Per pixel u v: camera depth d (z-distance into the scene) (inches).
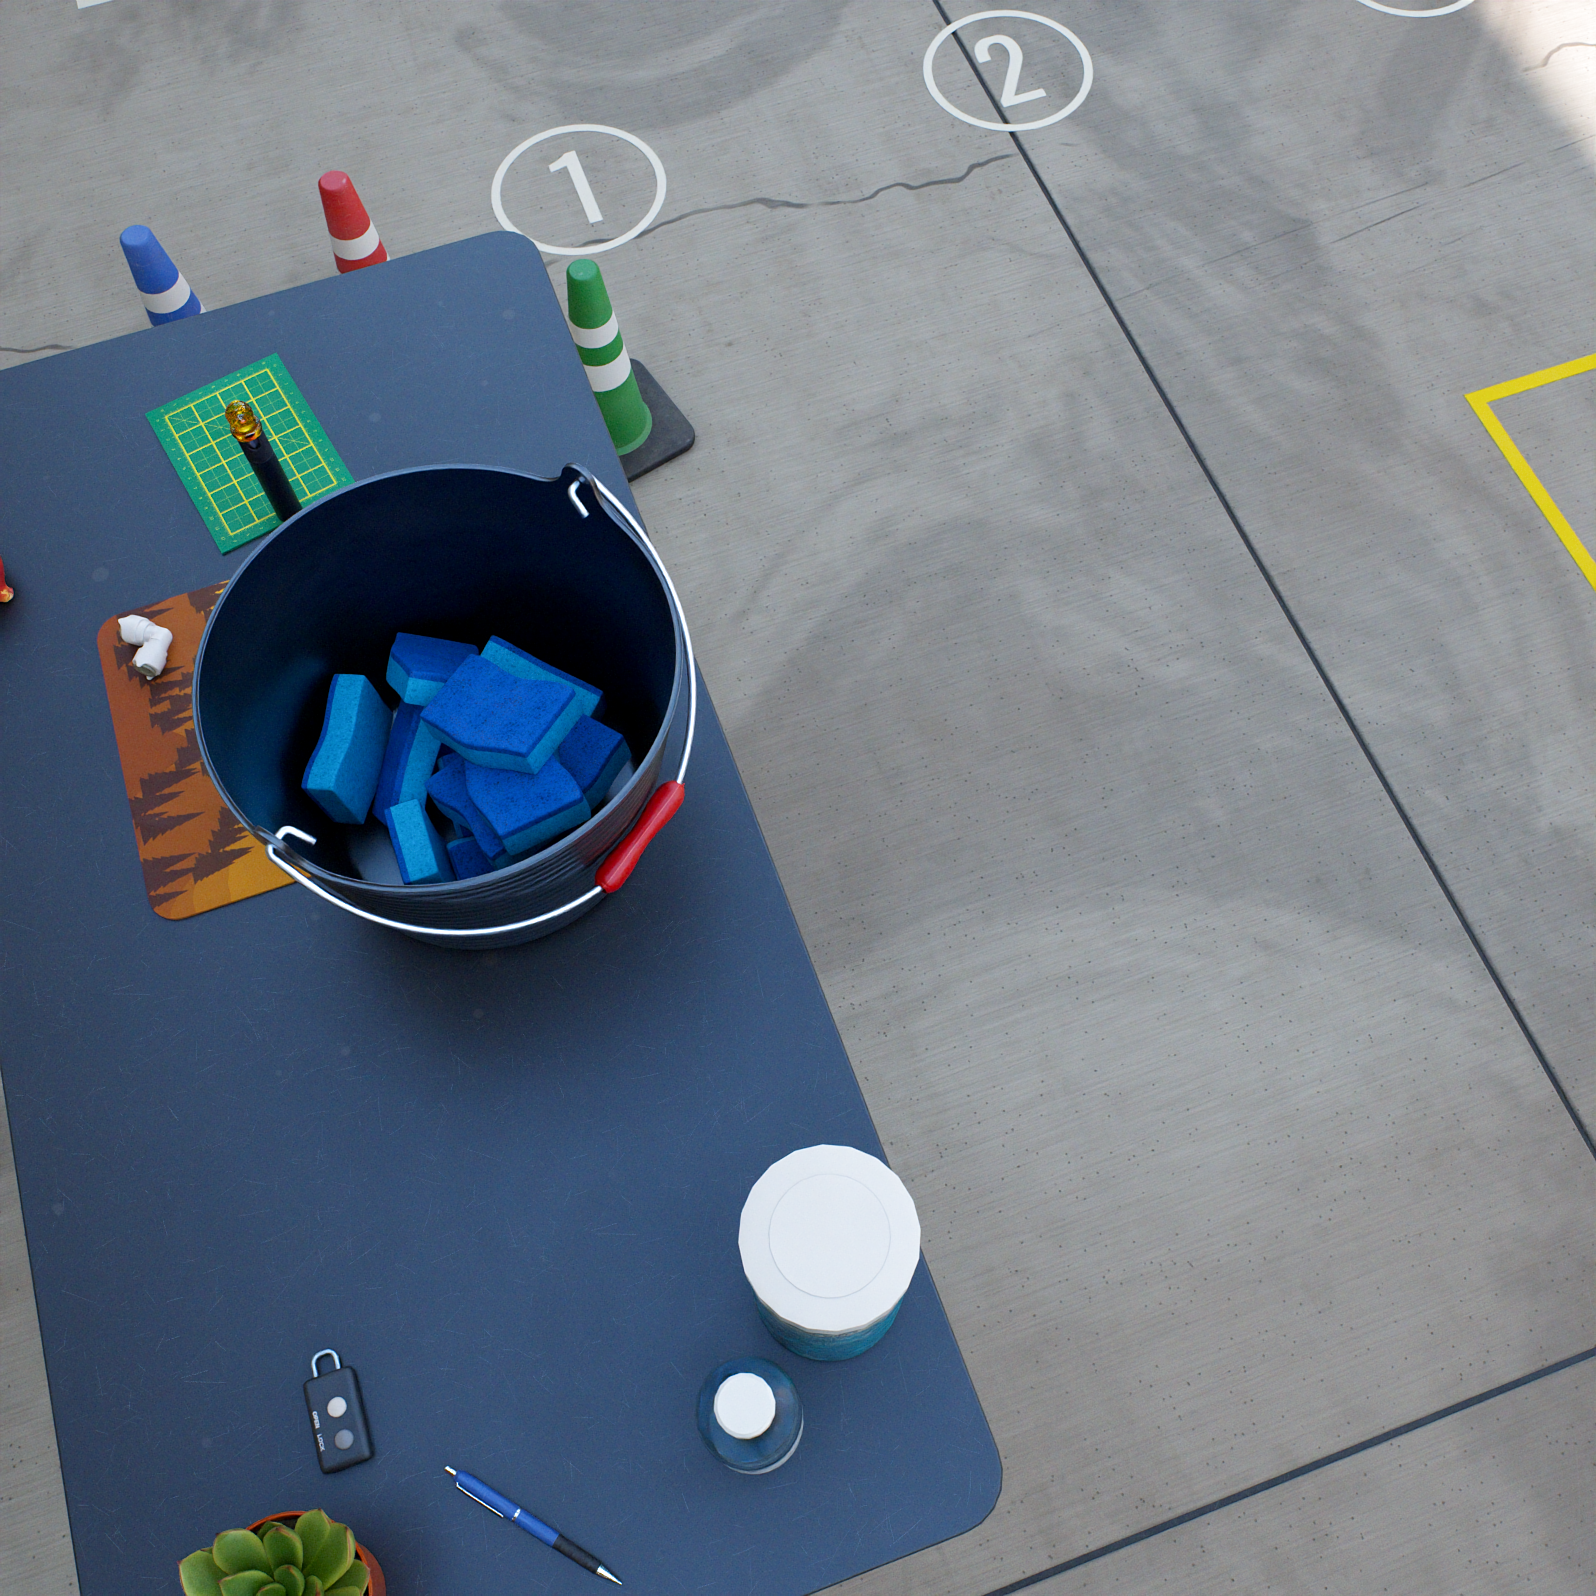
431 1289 44.33
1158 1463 68.77
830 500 90.07
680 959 48.18
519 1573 41.29
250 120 103.67
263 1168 45.86
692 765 50.89
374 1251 44.80
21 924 49.20
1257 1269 72.03
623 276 97.33
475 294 59.25
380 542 46.54
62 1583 67.90
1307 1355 70.44
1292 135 100.85
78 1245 45.08
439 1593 41.14
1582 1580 66.44
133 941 48.87
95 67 106.11
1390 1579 66.65
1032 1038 76.77
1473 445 90.56
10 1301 72.85
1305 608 86.36
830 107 102.84
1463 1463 68.44
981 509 89.56
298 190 100.98
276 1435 42.84
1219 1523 67.72
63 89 105.32
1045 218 98.44
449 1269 44.55
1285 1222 72.86
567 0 107.62
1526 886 79.37
